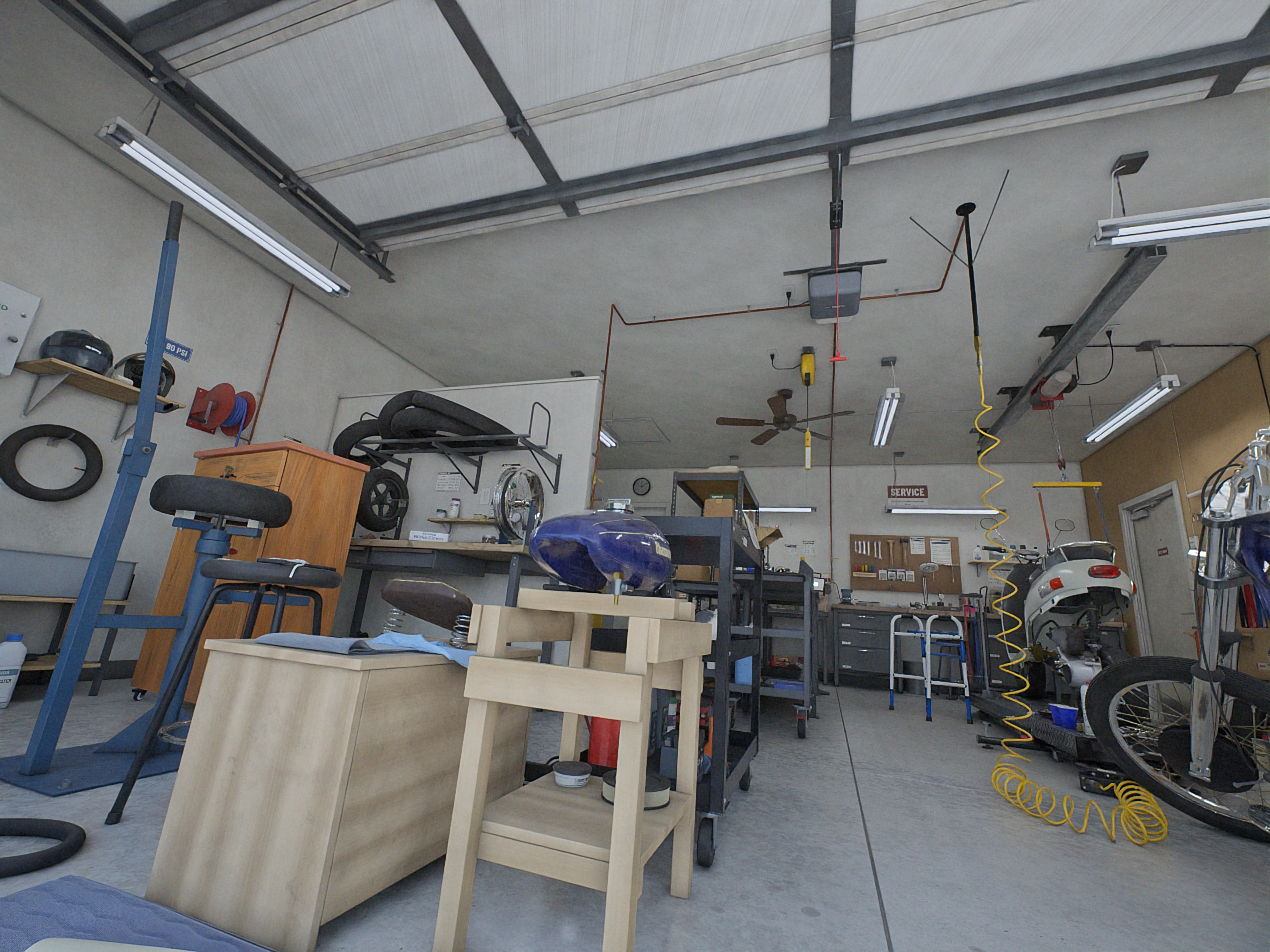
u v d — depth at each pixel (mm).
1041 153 2444
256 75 2046
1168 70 1733
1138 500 5121
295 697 971
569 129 2166
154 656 2487
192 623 1845
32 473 2679
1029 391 4329
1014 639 4235
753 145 2159
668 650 927
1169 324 3605
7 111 2607
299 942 843
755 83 1922
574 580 1109
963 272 3266
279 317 3906
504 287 3805
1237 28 1638
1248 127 2249
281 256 3000
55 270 2766
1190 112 2208
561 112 2089
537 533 967
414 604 1375
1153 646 5024
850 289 3025
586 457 3496
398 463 3845
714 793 1269
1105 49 1724
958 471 6704
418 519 3799
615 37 1808
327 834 878
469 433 3261
